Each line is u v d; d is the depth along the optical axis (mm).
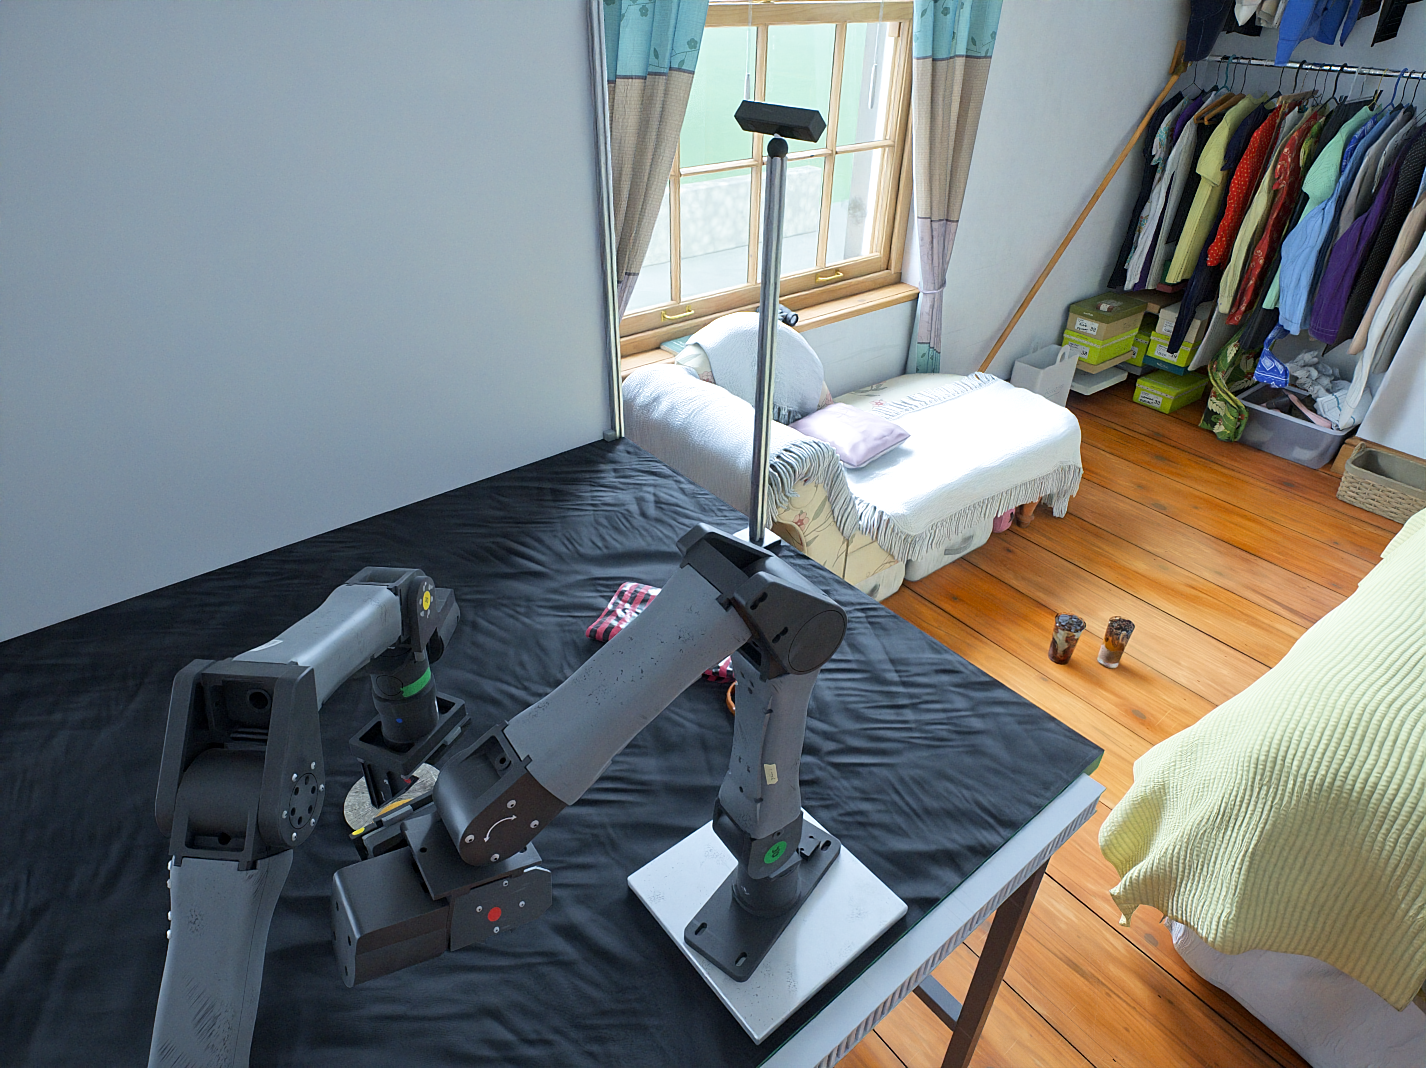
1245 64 3325
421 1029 762
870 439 2555
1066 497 3121
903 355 3263
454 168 1286
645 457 1647
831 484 2112
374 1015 771
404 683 826
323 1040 753
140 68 1003
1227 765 1472
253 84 1080
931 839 934
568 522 1453
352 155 1189
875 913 846
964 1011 1405
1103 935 1799
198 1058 537
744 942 809
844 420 2627
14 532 1134
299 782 584
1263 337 3615
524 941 831
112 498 1190
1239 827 1432
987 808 970
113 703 1088
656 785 991
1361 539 3071
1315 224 3074
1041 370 3623
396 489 1467
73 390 1104
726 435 2111
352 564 1344
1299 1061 1595
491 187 1335
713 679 1133
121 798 966
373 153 1205
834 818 956
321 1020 767
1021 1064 1585
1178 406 3950
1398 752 1293
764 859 768
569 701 565
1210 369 3550
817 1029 769
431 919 542
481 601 1271
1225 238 3432
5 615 1171
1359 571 2905
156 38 1000
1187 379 3975
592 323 1570
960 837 937
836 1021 775
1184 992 1701
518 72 1282
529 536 1416
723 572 577
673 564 1355
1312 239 3100
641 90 1987
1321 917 1388
